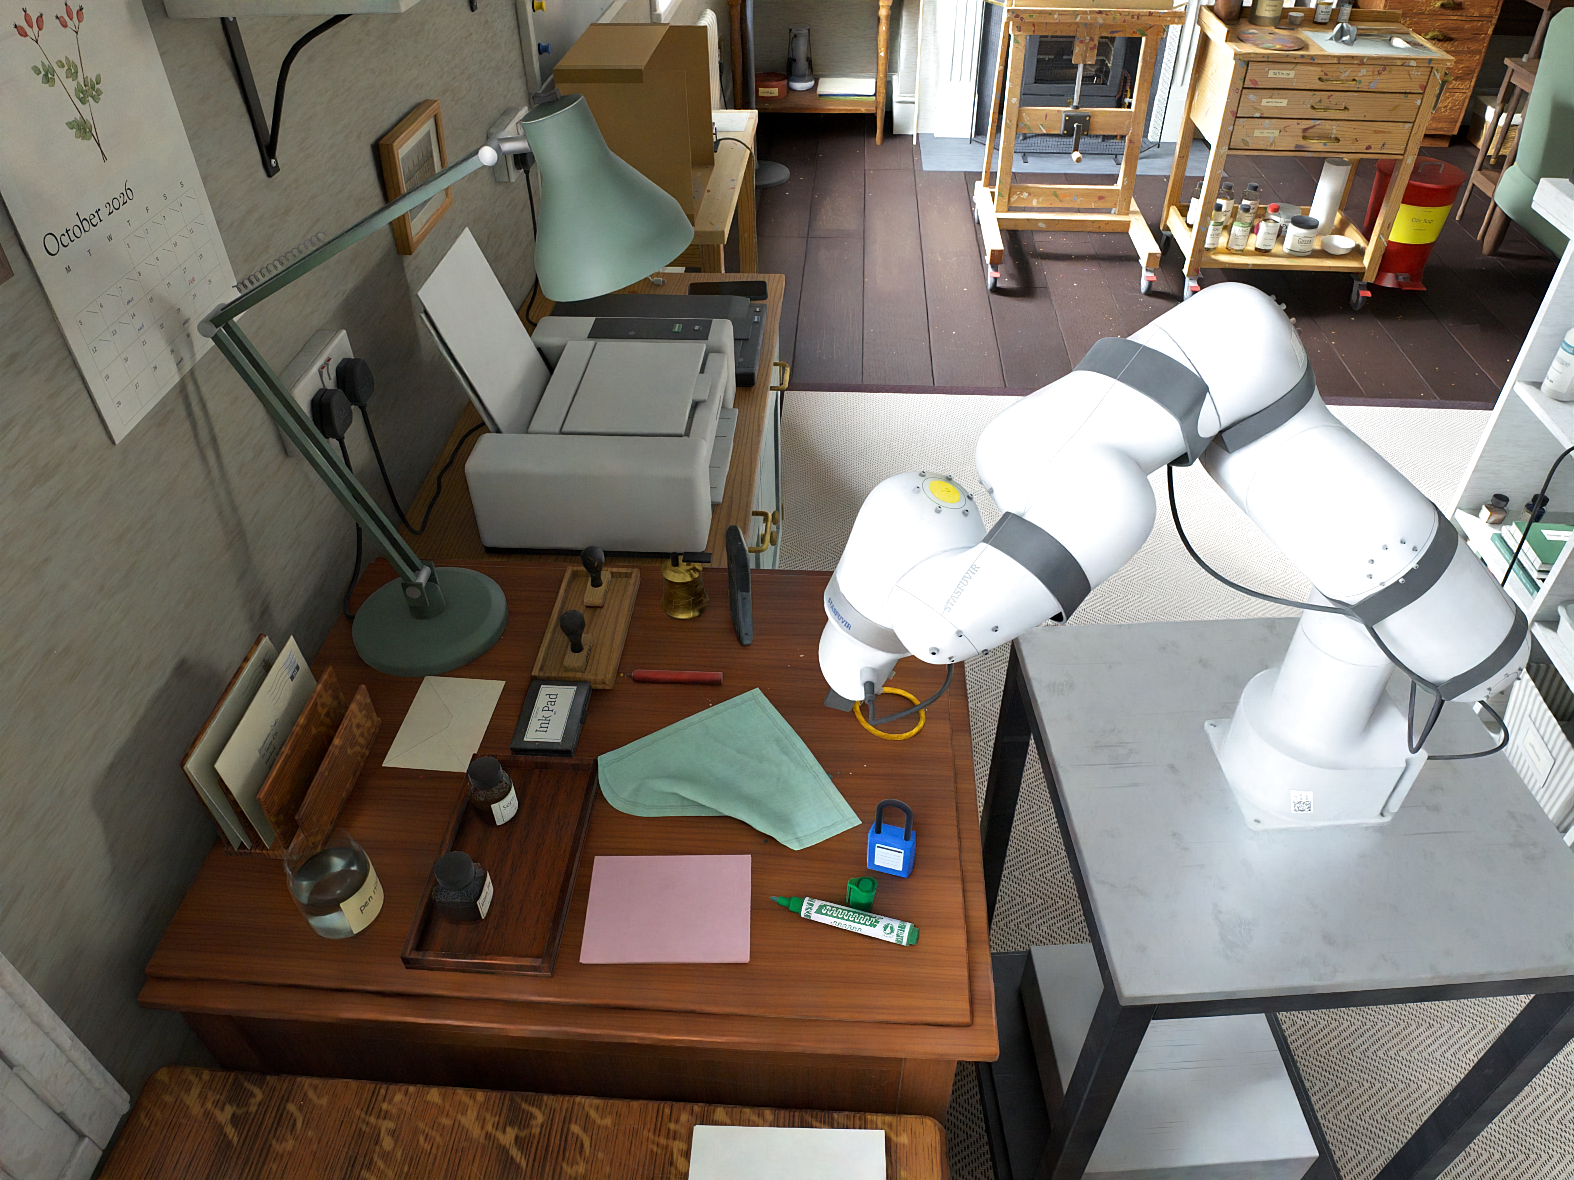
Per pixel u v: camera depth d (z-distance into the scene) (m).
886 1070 0.934
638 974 0.881
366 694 1.058
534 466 1.337
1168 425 0.628
